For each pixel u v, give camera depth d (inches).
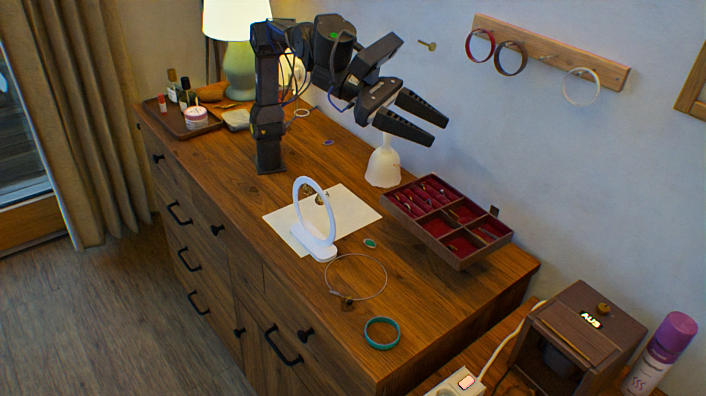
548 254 43.06
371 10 50.13
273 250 42.49
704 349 34.70
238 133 57.76
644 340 38.36
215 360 71.46
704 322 34.05
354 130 60.04
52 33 66.18
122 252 87.92
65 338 72.99
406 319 37.25
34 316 75.83
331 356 38.91
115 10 69.57
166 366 70.24
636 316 38.21
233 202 47.46
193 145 55.22
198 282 68.60
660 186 33.31
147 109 60.35
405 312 37.78
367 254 42.66
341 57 27.81
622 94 33.20
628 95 32.91
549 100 37.77
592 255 39.52
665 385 38.21
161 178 64.32
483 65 41.54
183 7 81.87
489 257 43.08
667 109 31.25
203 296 69.23
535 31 36.67
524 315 43.05
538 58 34.06
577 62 34.29
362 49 27.26
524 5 36.63
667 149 32.11
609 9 31.93
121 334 74.13
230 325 62.42
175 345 73.11
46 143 72.35
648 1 29.94
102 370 69.15
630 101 32.94
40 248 87.62
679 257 33.92
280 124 49.15
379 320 36.85
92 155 77.22
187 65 87.58
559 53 35.12
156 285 82.21
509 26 37.59
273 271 41.24
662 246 34.63
